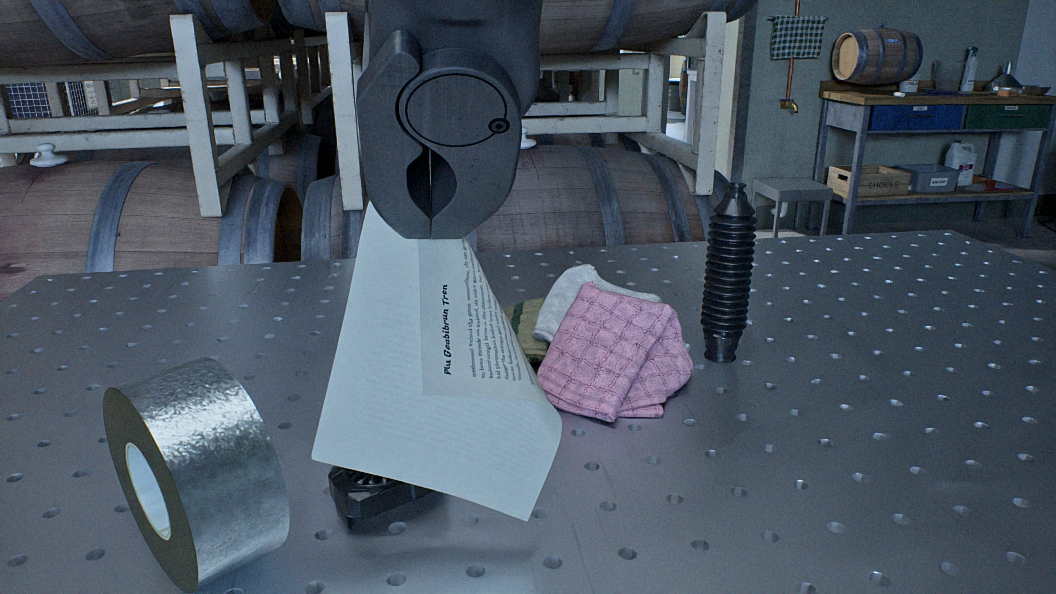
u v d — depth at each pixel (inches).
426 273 14.13
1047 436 23.82
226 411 16.27
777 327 32.83
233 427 16.15
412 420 17.64
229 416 16.24
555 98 114.99
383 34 9.76
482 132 10.78
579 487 21.49
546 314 28.74
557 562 18.73
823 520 19.91
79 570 18.05
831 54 169.86
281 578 17.89
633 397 25.54
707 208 60.33
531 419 16.97
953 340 31.33
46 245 50.58
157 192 55.19
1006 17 173.70
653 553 18.74
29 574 17.88
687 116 232.24
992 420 24.87
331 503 20.78
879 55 156.35
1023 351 30.19
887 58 156.70
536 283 38.62
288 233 72.47
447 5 9.17
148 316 34.42
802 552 18.70
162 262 52.11
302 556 18.66
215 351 30.63
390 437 17.82
